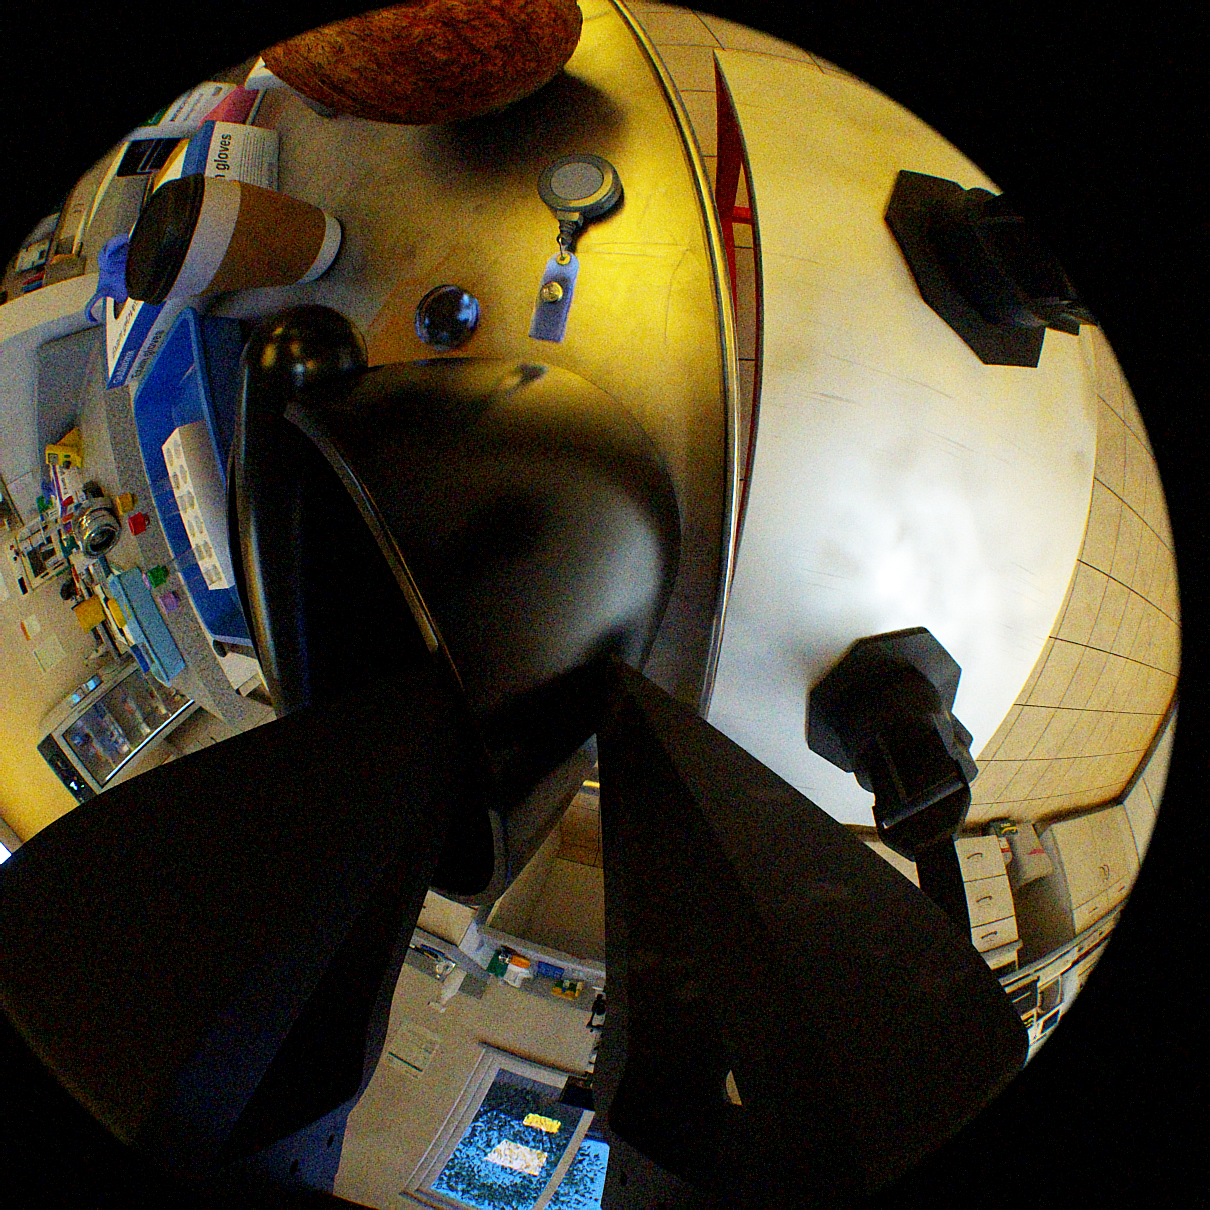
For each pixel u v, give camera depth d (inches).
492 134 2.61
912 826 8.07
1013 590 7.42
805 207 4.72
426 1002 50.20
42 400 5.70
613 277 4.02
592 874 71.38
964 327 4.00
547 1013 48.01
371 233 4.30
